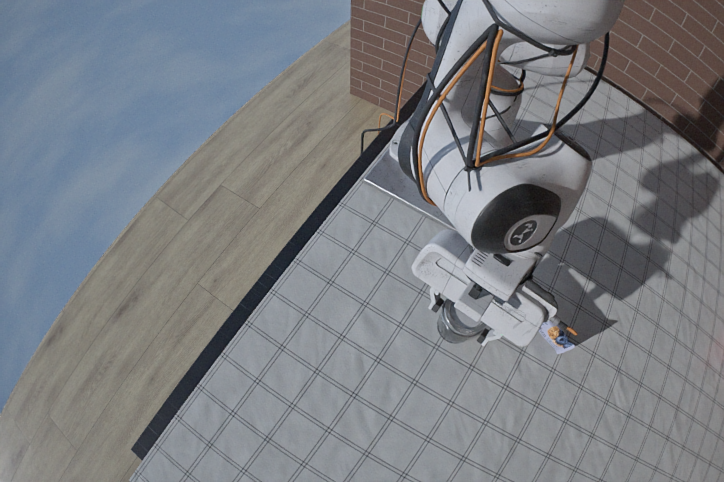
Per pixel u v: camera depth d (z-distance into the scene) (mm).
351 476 559
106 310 1603
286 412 605
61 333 1542
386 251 729
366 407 610
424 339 658
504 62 509
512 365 635
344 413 605
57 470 1242
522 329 513
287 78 2225
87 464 1280
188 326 1585
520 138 855
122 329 1568
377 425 597
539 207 352
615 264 716
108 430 1364
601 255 725
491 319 537
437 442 582
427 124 342
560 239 741
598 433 569
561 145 365
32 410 1357
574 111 356
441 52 359
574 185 380
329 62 2290
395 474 560
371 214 762
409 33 1600
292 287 698
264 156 1964
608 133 881
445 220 741
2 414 1319
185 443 574
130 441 1352
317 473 561
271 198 1855
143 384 1467
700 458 506
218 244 1751
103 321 1580
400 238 740
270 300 688
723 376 583
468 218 368
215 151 1984
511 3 241
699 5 674
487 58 272
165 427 586
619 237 744
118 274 1682
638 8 873
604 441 561
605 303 679
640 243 738
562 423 584
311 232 748
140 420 1397
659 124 920
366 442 584
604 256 724
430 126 406
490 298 478
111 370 1483
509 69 969
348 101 2132
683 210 782
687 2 705
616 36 1023
